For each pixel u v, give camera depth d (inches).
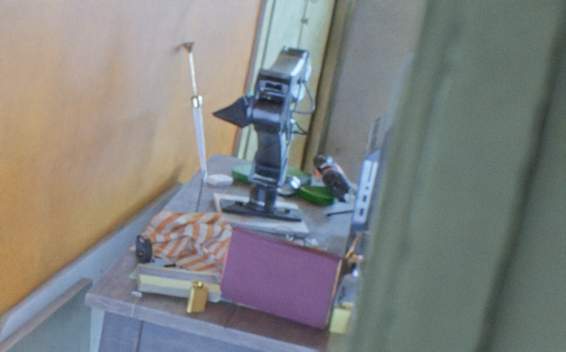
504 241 32.67
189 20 153.40
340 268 124.08
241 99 148.71
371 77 227.08
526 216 32.82
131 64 139.76
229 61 172.02
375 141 134.99
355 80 228.88
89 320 139.10
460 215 32.81
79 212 136.63
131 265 131.90
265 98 138.10
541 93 31.67
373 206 128.30
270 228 145.07
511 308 33.41
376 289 34.17
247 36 176.74
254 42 180.45
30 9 114.22
